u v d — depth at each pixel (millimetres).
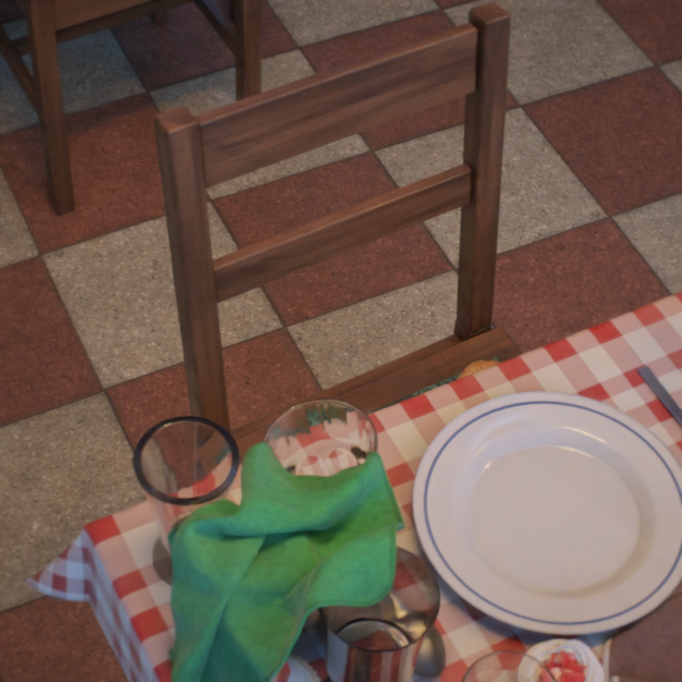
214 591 1083
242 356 2334
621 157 2655
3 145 2605
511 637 1206
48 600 2049
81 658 1996
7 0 2861
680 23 2909
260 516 1088
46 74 2269
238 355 2335
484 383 1368
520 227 2535
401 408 1347
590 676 1137
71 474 2182
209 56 2775
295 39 2816
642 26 2895
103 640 2016
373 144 2644
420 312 2407
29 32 2221
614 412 1327
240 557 1083
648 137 2692
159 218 2510
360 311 2403
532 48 2833
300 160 2611
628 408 1358
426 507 1257
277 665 1048
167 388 2289
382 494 1147
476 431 1310
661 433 1342
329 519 1108
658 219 2563
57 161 2412
